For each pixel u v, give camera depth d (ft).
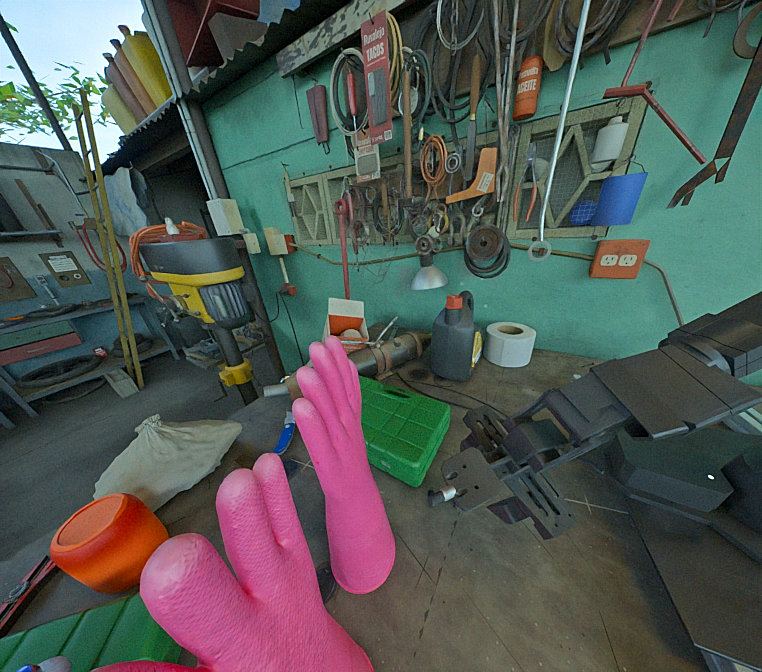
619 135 1.871
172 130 5.561
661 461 1.241
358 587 1.106
